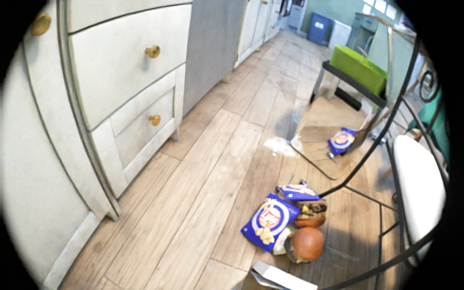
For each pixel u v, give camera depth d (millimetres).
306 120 843
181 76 642
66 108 270
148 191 693
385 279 499
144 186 704
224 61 1029
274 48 2178
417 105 2621
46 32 163
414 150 326
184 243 586
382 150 1114
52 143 265
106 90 354
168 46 494
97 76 314
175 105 688
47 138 253
